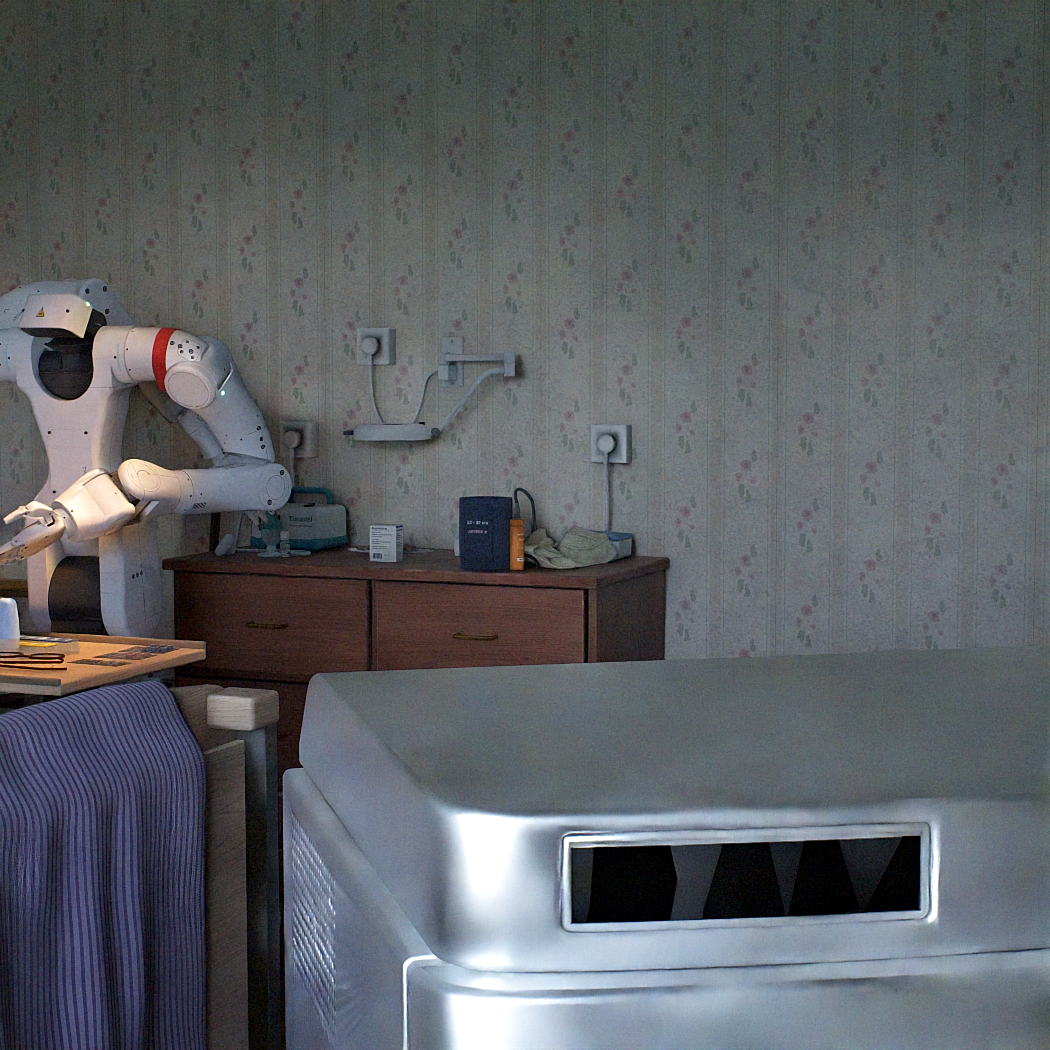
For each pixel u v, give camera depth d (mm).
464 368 4374
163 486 3411
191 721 2536
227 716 2559
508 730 1331
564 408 4290
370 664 4035
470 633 3924
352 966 1311
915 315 3984
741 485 4149
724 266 4129
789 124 4055
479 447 4374
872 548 4052
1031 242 3886
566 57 4230
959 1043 1095
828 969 1104
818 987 1080
